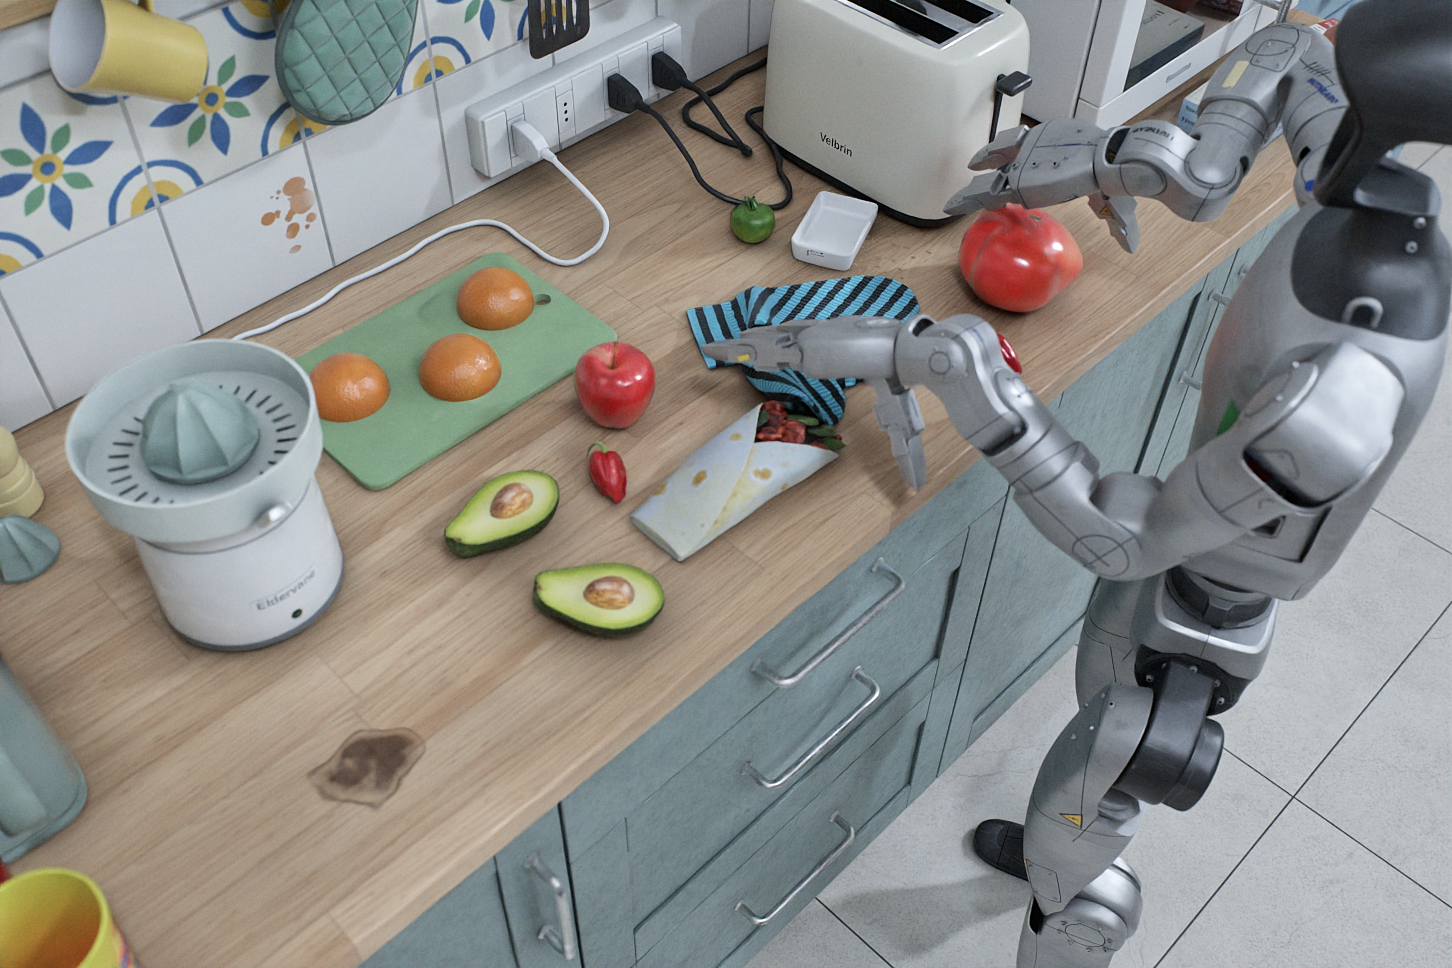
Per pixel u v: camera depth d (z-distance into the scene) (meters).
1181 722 1.185
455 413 1.228
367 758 0.995
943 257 1.403
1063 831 1.301
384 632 1.072
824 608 1.225
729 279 1.375
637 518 1.139
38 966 0.840
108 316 1.222
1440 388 2.527
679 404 1.251
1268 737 2.010
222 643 1.040
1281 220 1.593
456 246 1.406
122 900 0.919
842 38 1.359
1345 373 0.879
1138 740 1.185
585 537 1.141
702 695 1.136
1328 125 1.081
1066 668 2.090
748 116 1.565
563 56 1.449
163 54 1.024
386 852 0.945
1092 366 1.331
